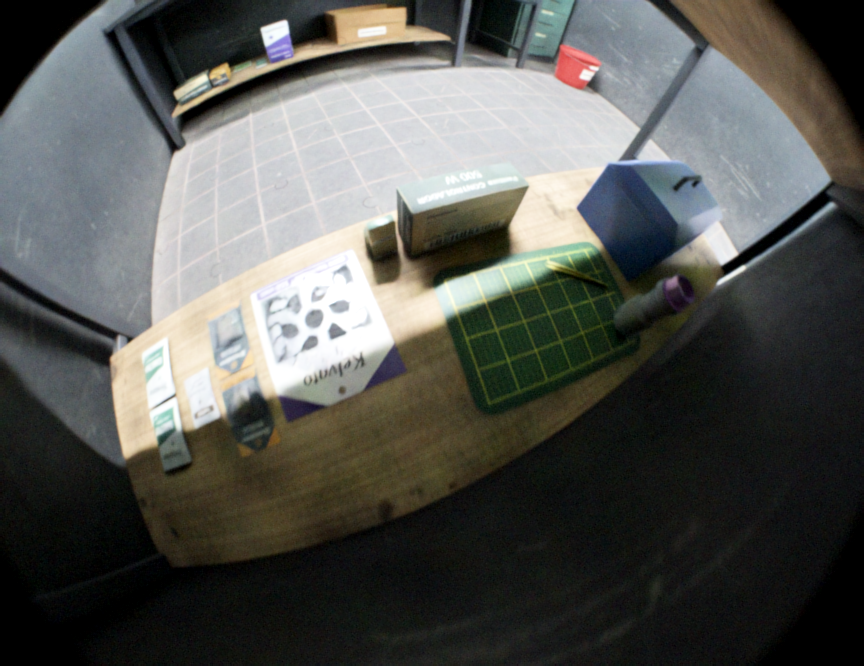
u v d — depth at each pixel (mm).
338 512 323
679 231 326
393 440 360
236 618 150
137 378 348
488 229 462
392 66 1109
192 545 269
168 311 612
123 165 468
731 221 865
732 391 172
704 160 854
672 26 407
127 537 219
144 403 336
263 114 922
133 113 459
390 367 389
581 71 1077
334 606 180
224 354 377
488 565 186
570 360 406
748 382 156
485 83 1081
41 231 163
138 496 277
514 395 386
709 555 59
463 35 930
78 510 140
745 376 168
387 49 1234
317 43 967
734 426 131
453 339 406
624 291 458
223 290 411
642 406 328
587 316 432
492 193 364
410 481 344
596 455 288
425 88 1011
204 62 778
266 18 729
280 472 334
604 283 457
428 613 144
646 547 105
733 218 843
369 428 363
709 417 176
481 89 1047
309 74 1076
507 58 1301
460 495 404
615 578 98
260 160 805
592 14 771
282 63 855
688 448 166
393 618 147
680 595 52
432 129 884
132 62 291
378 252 422
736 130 534
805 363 81
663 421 245
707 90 544
